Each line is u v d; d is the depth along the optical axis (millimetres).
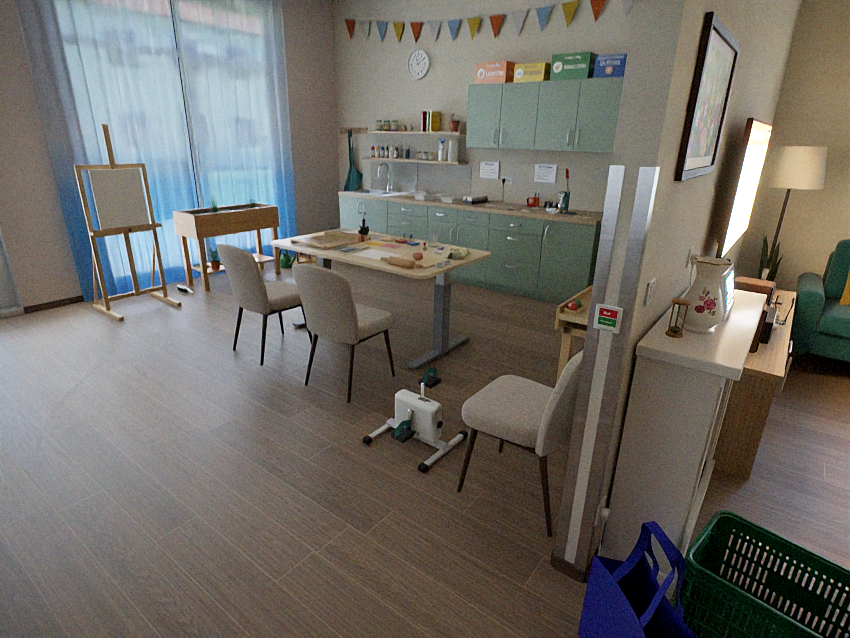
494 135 5069
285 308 3594
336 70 6543
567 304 2602
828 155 3786
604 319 1511
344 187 6886
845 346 3315
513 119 4899
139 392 3132
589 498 1730
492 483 2366
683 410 1584
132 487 2296
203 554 1939
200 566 1885
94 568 1868
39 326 4152
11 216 4207
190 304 4746
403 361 3628
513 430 2005
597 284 1507
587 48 4616
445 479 2388
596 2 4441
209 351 3736
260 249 5913
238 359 3613
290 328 4205
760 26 2261
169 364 3516
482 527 2098
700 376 1525
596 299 1522
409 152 6063
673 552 1240
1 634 1617
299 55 6080
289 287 3729
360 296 5071
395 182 6443
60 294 4626
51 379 3275
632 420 1699
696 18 1313
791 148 3307
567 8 4599
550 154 5098
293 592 1785
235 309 4634
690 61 1366
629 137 1344
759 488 2364
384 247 3860
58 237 4511
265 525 2088
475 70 5352
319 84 6413
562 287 4774
